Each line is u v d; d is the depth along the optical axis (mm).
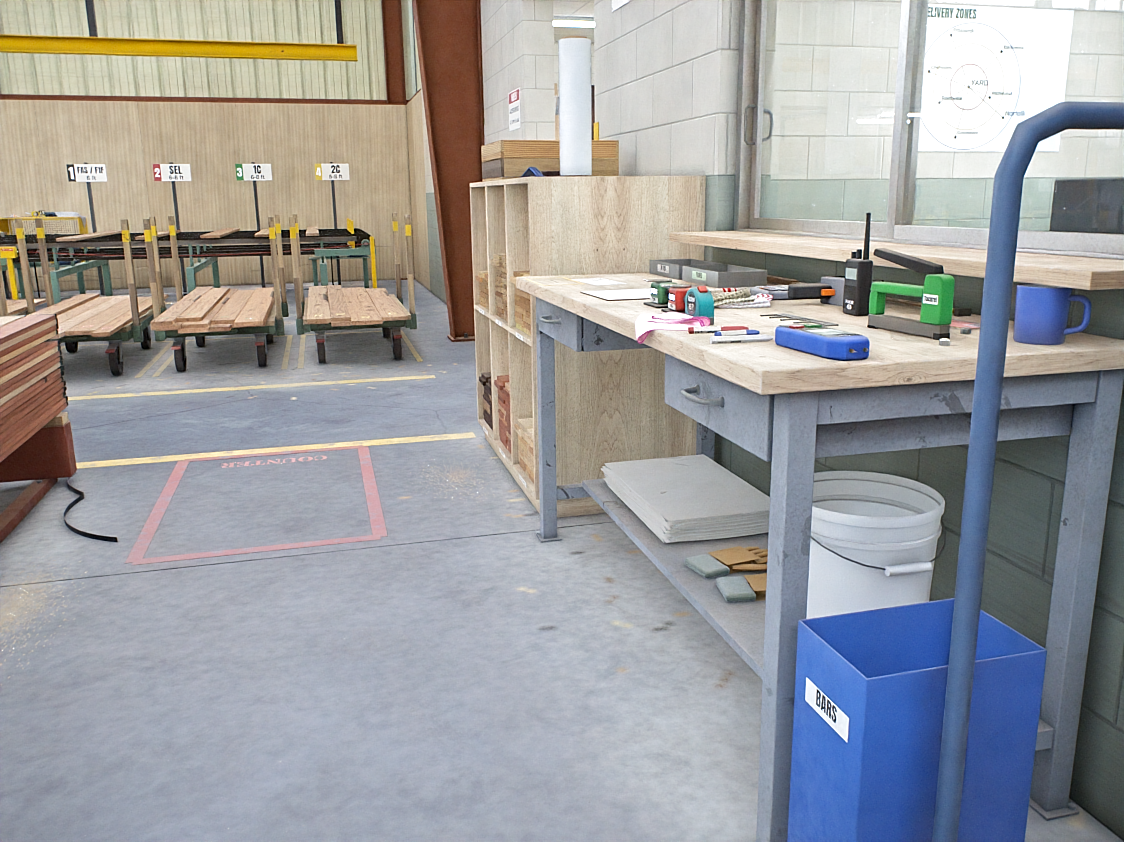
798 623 1433
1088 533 1602
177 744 1986
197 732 2030
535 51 5767
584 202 3118
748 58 3017
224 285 12768
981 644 1462
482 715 2082
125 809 1776
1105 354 1501
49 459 3759
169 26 11994
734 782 1834
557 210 3100
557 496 3119
